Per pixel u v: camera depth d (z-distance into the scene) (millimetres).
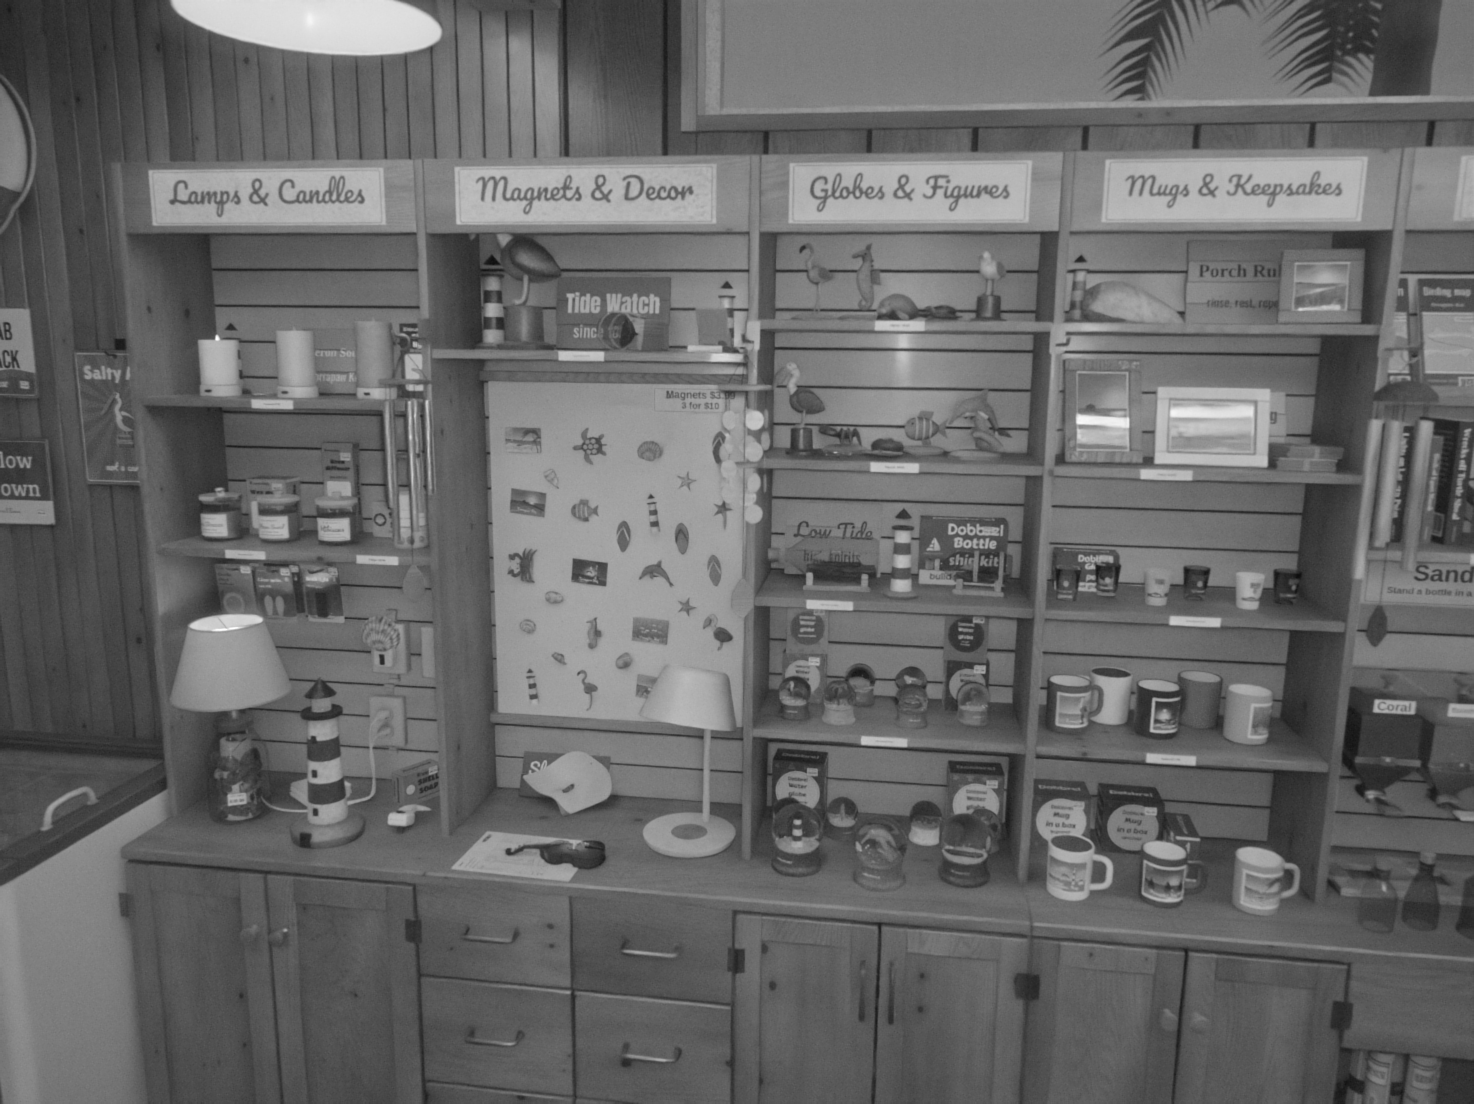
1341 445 1920
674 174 1893
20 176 2310
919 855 2137
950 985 1939
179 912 2143
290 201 1999
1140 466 1914
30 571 2521
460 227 1964
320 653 2442
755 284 1906
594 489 2267
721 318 2011
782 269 2147
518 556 2297
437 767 2380
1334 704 1908
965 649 2154
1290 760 1934
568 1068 2075
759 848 2158
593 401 2234
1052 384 1865
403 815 2191
